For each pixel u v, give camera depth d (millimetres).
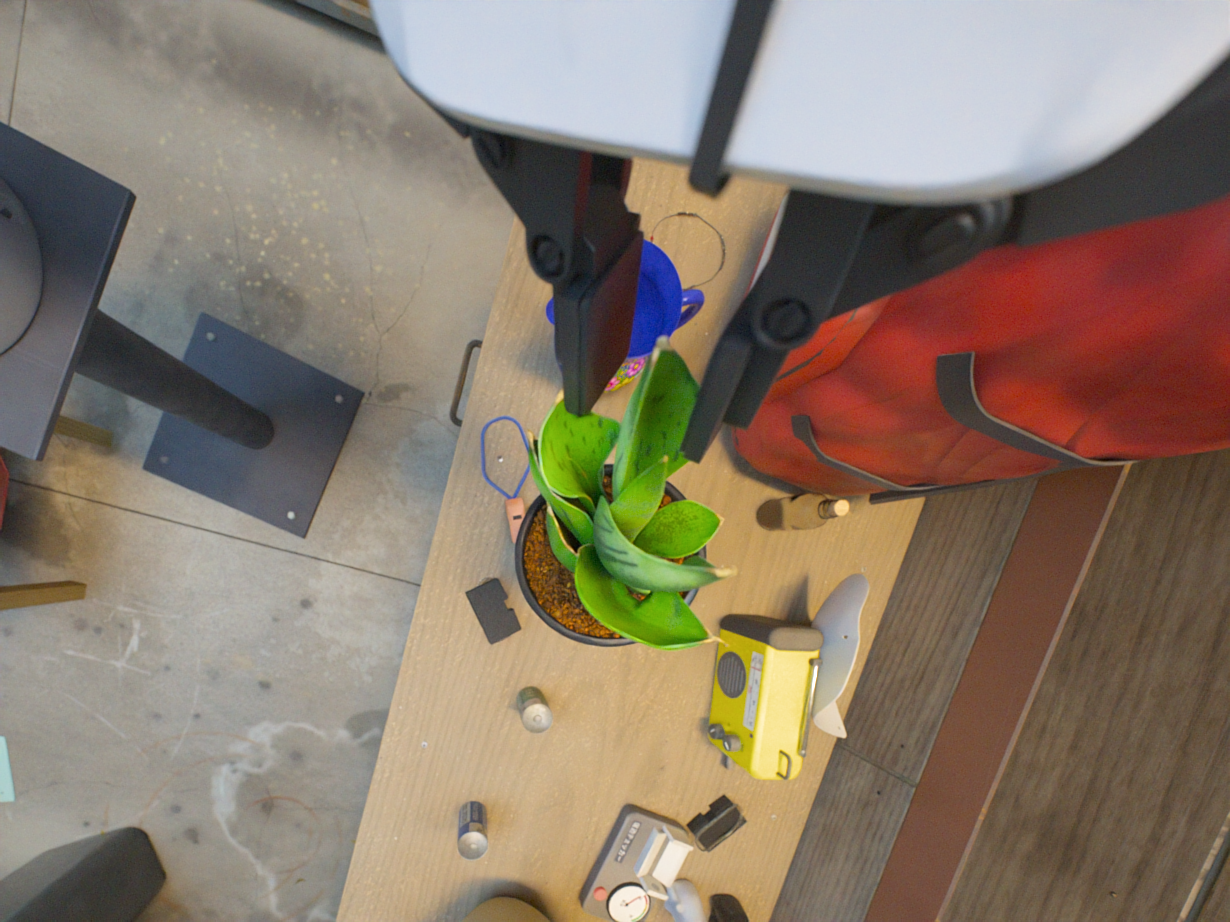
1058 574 398
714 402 101
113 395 1123
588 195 92
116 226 476
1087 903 334
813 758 564
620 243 102
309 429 1171
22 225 455
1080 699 366
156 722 1245
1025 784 385
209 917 1340
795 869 583
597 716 524
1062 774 365
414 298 1166
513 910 480
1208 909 285
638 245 107
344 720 1301
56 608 1177
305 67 1071
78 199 468
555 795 533
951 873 418
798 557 524
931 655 487
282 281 1128
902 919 447
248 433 1057
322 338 1156
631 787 542
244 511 1181
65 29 1012
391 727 500
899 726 500
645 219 455
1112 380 216
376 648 1282
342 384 1164
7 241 442
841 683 411
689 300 374
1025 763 389
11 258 446
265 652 1250
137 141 1056
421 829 521
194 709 1251
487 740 514
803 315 78
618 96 55
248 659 1248
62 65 1021
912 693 496
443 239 1154
